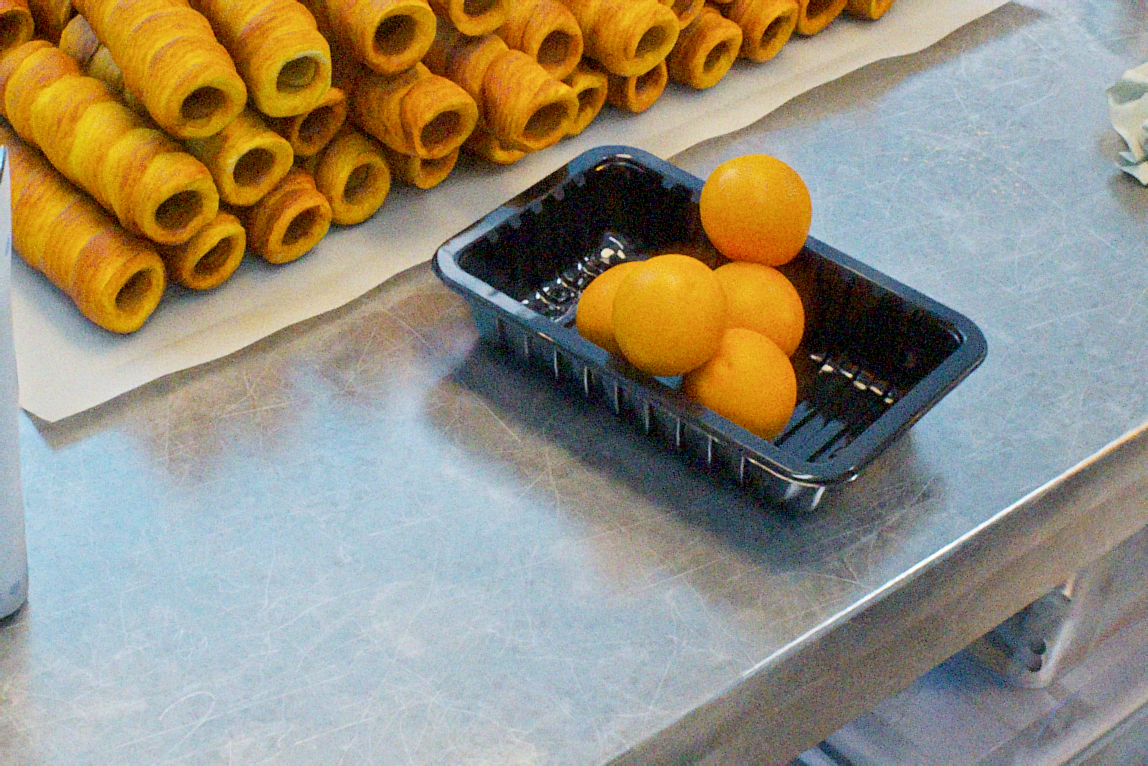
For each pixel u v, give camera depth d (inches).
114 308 42.40
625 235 46.17
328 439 41.38
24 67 44.14
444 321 44.19
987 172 49.45
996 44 53.56
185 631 37.54
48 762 35.21
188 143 43.46
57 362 42.37
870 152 49.69
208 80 41.39
